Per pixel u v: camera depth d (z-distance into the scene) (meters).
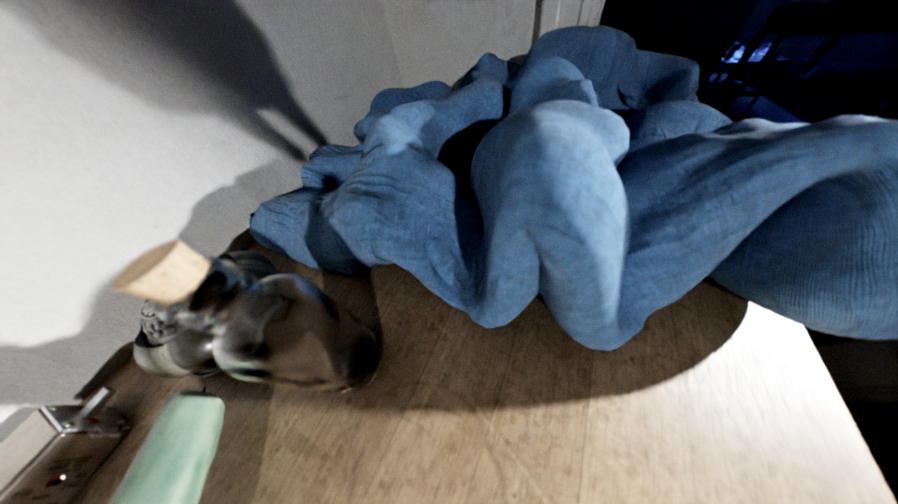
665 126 0.151
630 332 0.086
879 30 0.410
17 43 0.087
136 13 0.115
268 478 0.089
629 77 0.199
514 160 0.065
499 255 0.078
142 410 0.118
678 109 0.150
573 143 0.061
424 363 0.114
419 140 0.147
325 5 0.213
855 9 0.420
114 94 0.116
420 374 0.110
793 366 0.082
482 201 0.116
